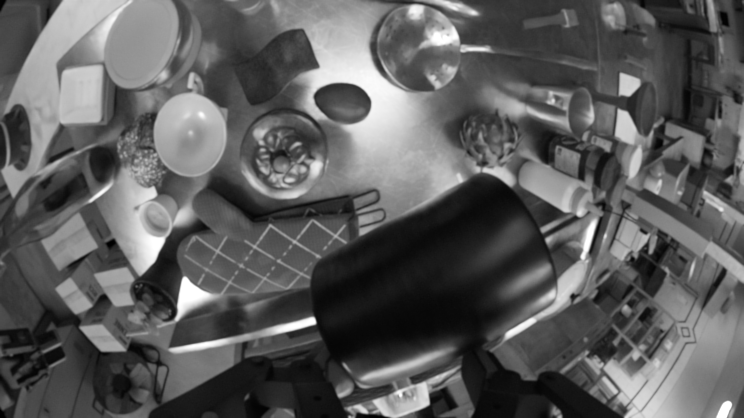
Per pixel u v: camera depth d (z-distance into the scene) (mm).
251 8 249
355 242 127
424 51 352
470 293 91
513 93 432
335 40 313
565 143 458
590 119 383
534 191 486
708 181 1594
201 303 427
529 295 90
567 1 361
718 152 2016
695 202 739
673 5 850
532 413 68
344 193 424
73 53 143
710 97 1762
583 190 381
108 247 980
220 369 1713
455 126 429
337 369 108
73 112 174
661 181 793
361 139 392
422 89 366
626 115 574
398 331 94
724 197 1242
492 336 100
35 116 183
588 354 1997
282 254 387
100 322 674
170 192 325
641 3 1295
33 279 678
